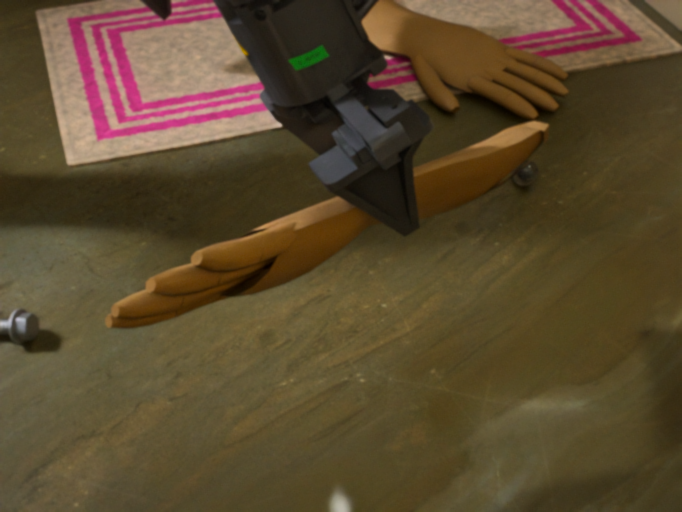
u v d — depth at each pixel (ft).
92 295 2.649
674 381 2.399
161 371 2.442
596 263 2.723
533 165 2.963
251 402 2.364
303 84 1.622
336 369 2.440
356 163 1.576
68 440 2.285
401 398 2.368
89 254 2.774
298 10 1.549
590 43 3.599
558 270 2.703
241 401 2.367
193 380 2.418
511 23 3.718
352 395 2.377
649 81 3.425
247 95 3.362
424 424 2.308
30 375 2.437
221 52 3.580
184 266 1.572
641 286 2.652
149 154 3.131
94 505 2.151
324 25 1.581
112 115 3.278
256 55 1.611
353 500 2.153
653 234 2.812
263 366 2.450
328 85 1.628
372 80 3.425
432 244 2.790
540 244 2.785
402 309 2.596
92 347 2.505
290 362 2.459
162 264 2.739
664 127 3.214
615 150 3.121
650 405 2.344
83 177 3.045
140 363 2.462
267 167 3.074
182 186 3.005
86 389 2.400
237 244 1.545
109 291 2.660
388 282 2.674
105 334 2.539
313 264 1.757
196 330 2.546
